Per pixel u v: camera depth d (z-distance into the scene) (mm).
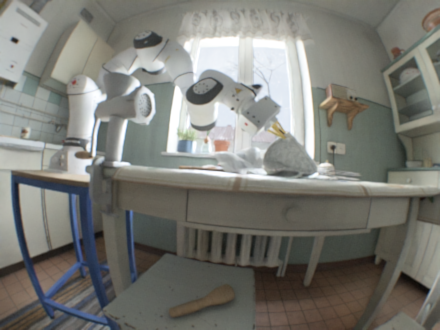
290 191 221
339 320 412
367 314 234
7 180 367
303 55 1037
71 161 415
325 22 970
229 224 308
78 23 675
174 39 1182
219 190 233
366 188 209
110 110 309
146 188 336
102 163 295
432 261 269
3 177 341
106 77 294
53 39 652
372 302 243
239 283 362
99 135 1260
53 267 555
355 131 945
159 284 325
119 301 229
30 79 603
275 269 992
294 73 1163
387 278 232
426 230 385
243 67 1248
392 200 249
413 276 361
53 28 586
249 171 392
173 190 326
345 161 957
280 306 624
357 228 270
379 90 894
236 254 1055
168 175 257
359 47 916
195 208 319
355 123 945
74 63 841
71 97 377
